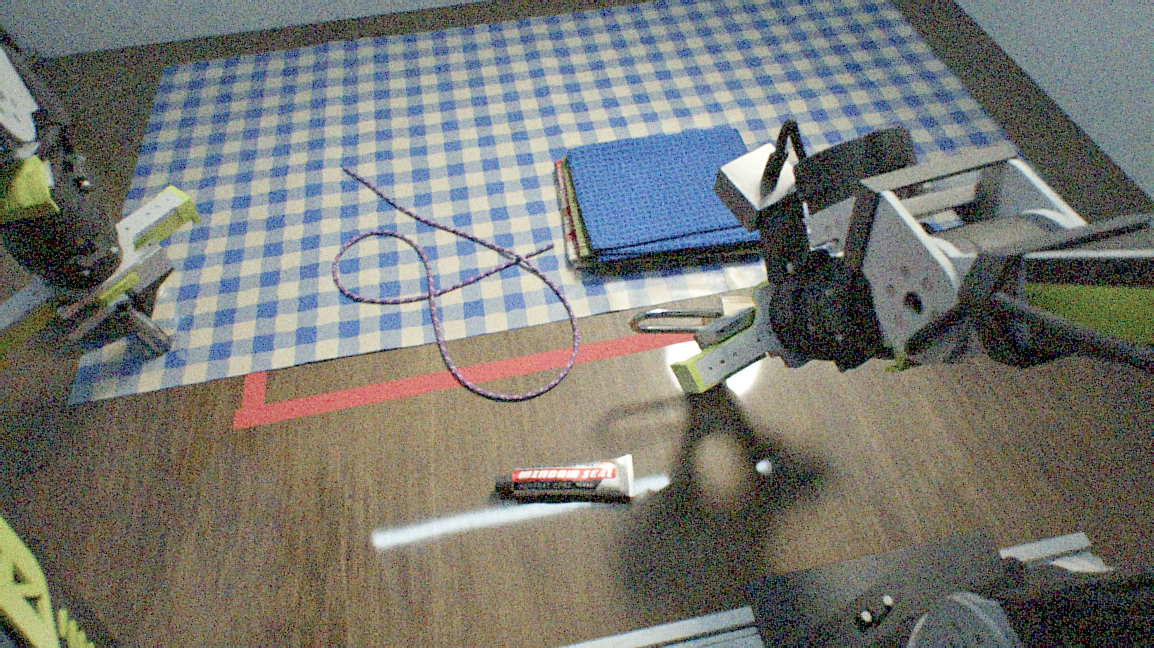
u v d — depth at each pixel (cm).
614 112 78.5
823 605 43.1
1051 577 29.4
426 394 57.1
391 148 75.6
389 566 48.8
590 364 58.5
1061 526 49.3
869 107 77.9
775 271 41.0
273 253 66.9
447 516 50.9
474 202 70.4
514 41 87.7
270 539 50.2
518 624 46.3
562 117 78.0
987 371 57.1
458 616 46.7
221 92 82.8
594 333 60.4
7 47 39.9
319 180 72.6
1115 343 17.6
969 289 22.7
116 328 54.2
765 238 39.9
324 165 73.8
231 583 48.4
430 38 88.6
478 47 87.1
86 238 44.8
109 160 76.0
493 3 93.4
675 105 79.0
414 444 54.5
